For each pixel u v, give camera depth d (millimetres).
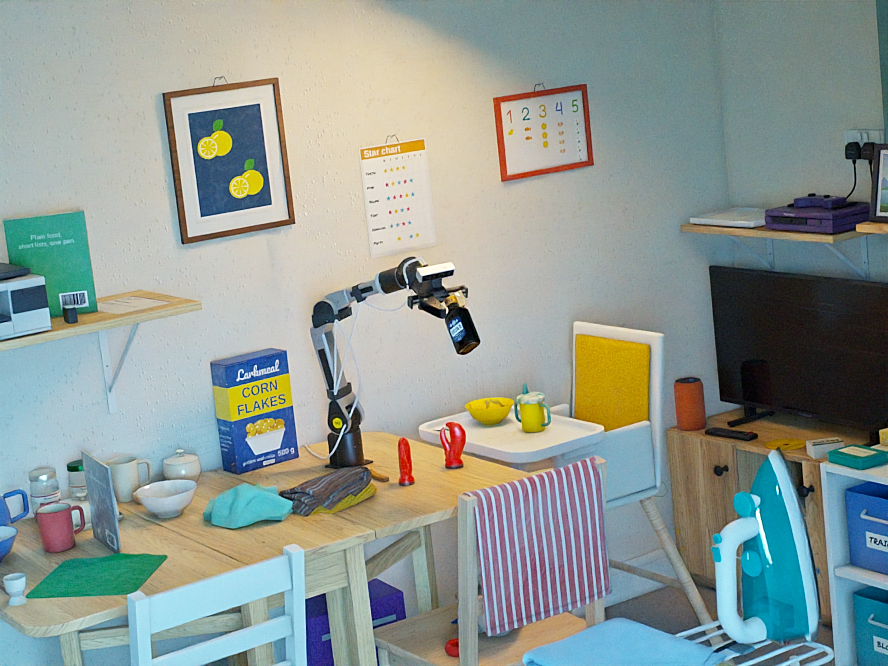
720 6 5394
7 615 3618
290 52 4646
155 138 4458
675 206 5395
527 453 4308
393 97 4826
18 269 3991
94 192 4381
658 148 5342
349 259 4788
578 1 5140
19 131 4266
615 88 5237
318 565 3902
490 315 5053
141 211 4452
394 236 4854
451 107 4930
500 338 5078
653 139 5329
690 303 5456
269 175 4630
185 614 3316
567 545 3785
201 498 4317
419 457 4477
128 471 4341
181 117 4483
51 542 3997
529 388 5147
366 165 4790
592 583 3823
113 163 4402
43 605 3647
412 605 4981
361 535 3885
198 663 3363
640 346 4631
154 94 4447
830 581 4489
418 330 4925
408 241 4880
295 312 4711
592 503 3809
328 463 4515
